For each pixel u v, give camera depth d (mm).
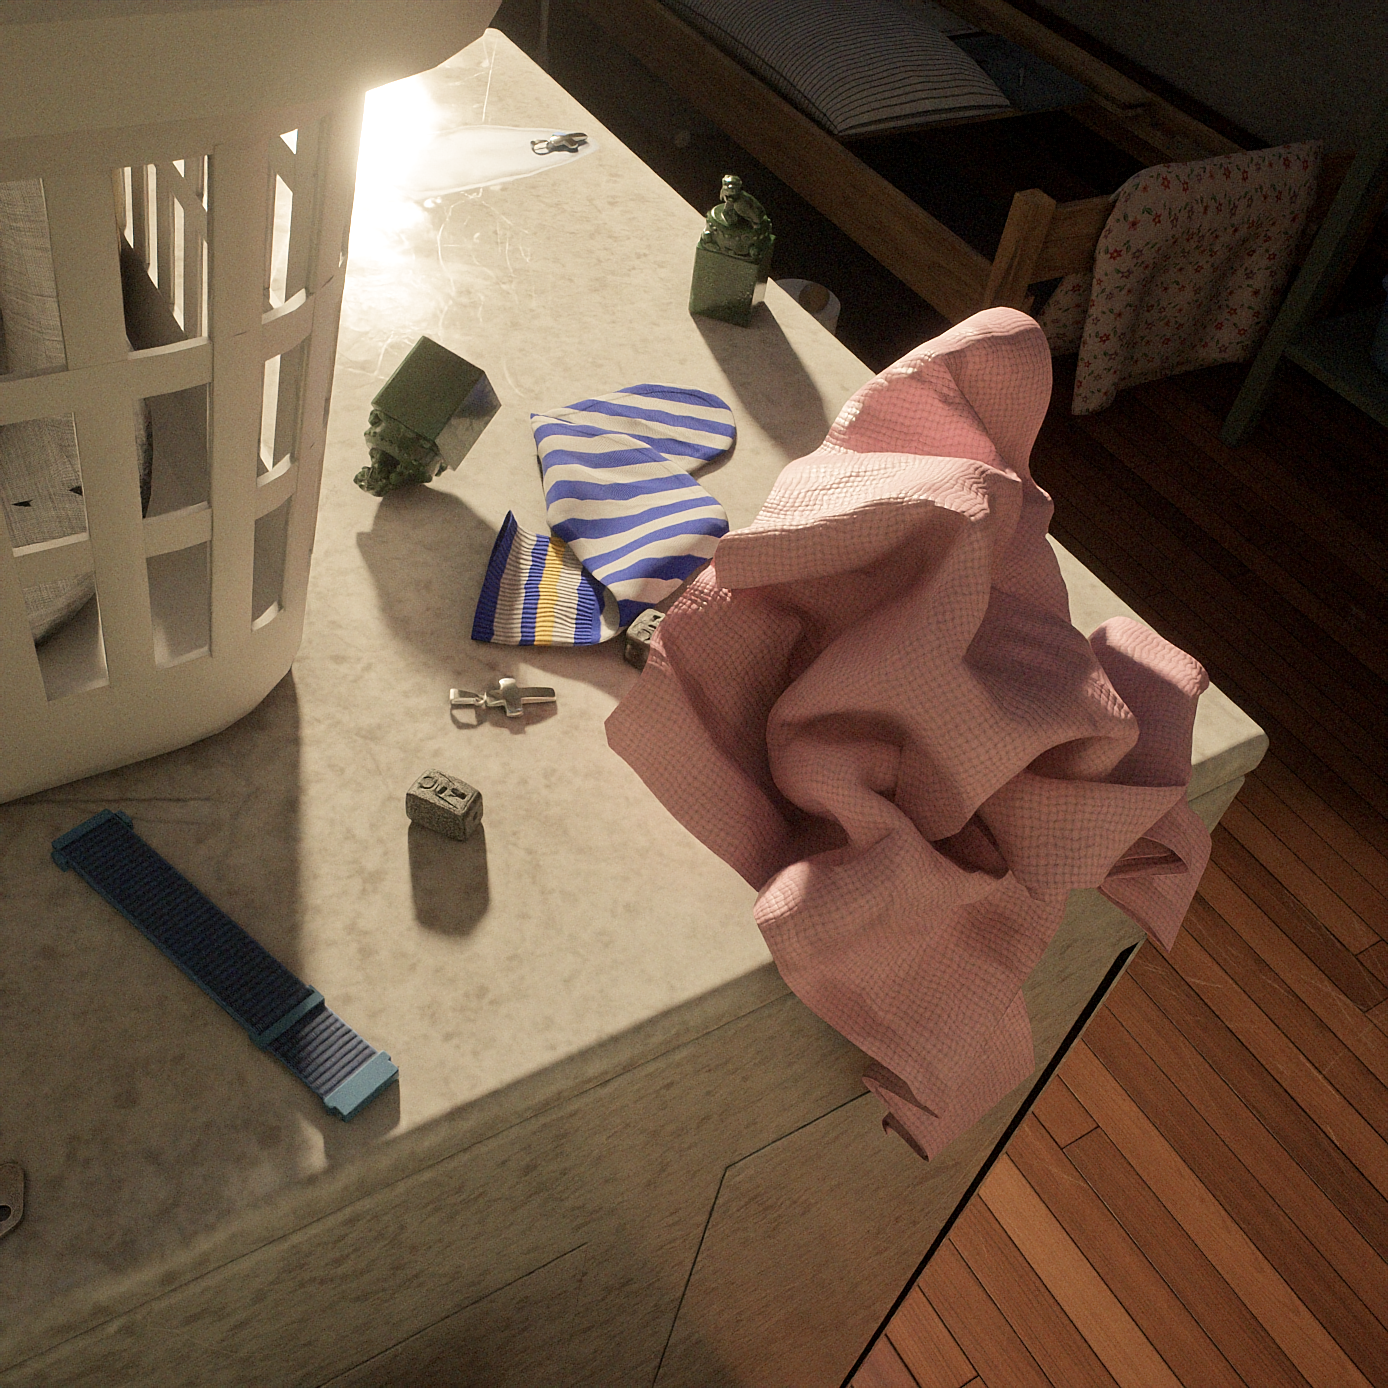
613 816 458
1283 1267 1426
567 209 736
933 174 2736
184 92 253
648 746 434
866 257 2465
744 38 2588
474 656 499
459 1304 474
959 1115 482
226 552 386
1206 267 2283
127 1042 380
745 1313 710
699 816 431
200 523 372
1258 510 2361
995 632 428
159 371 326
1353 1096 1580
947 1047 433
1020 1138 1485
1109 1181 1465
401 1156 372
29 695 388
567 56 3258
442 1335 483
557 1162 432
